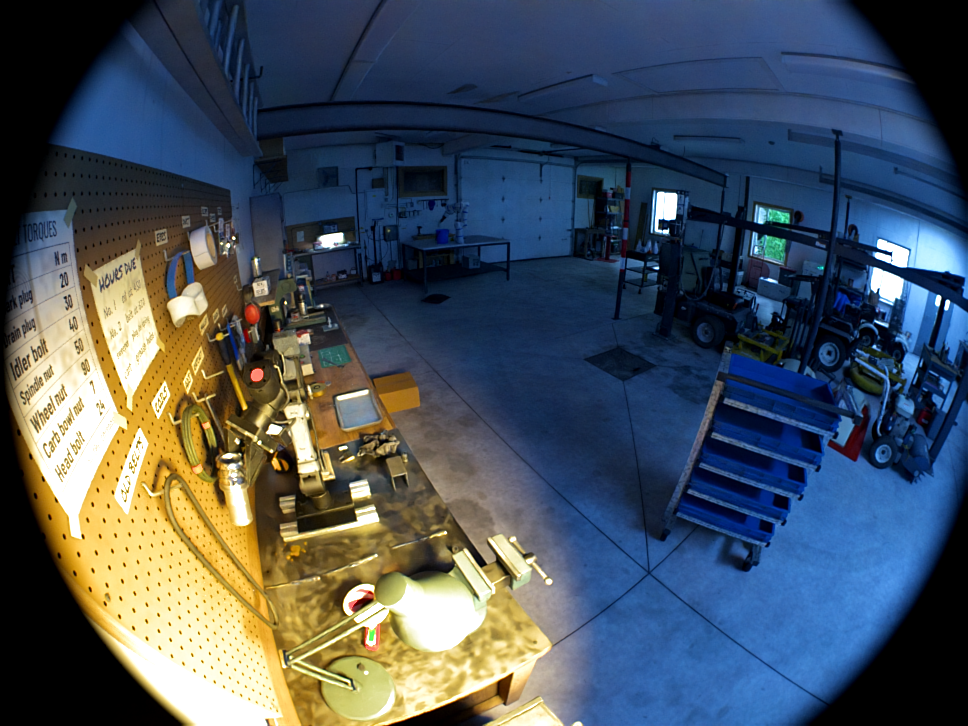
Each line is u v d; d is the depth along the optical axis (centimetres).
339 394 158.0
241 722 19.9
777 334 391.5
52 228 13.5
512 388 339.9
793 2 64.3
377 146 583.2
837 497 165.4
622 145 414.8
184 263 65.9
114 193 28.0
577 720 82.5
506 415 298.8
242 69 104.4
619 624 127.3
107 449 22.9
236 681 24.4
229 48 61.1
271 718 26.5
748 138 364.4
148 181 40.7
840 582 103.2
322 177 614.2
